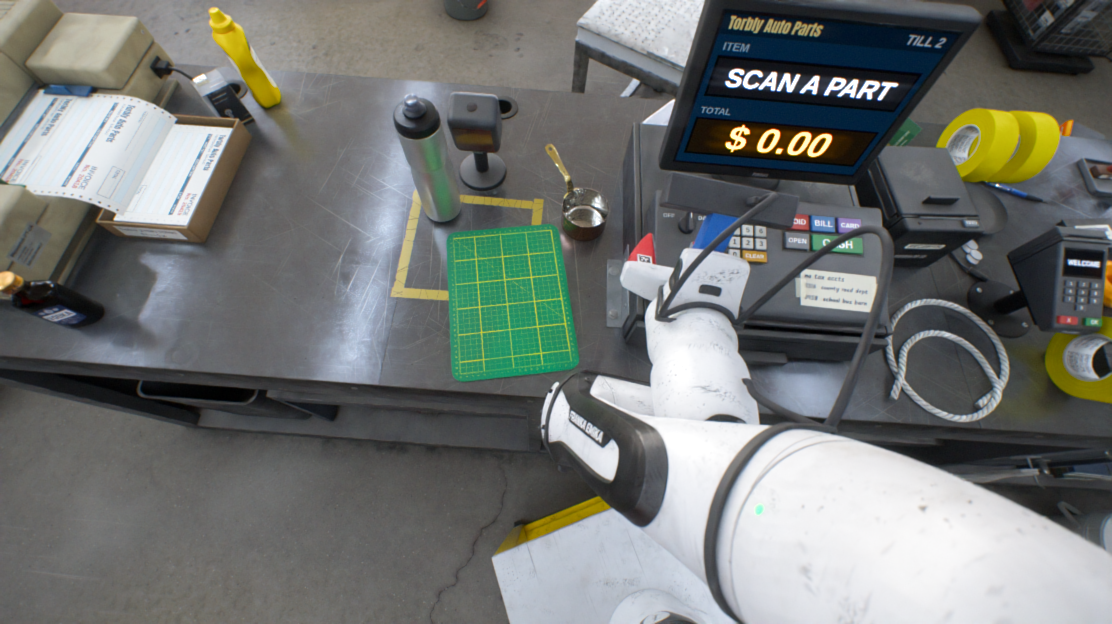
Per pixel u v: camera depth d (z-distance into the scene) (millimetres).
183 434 1637
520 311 799
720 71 607
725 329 415
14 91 797
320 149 936
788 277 382
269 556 1490
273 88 958
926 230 748
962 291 855
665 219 697
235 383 831
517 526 1477
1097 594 111
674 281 439
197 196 833
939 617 120
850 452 191
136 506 1534
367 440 1622
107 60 817
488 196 903
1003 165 869
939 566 128
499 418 1613
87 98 836
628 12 1489
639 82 2321
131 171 810
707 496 229
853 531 152
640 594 672
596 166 945
